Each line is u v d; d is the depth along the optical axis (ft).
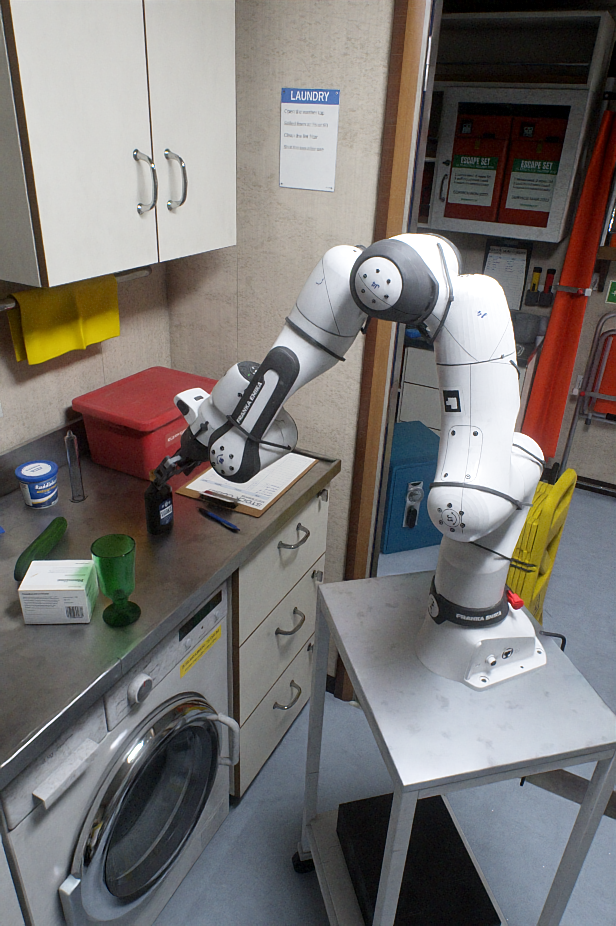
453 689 3.479
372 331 5.334
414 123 4.604
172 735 4.278
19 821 3.353
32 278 3.784
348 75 4.683
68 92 3.547
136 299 5.857
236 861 5.634
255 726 5.747
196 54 4.344
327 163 4.997
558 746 3.185
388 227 4.935
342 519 6.307
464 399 2.940
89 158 3.783
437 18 4.683
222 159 4.867
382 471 6.347
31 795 3.385
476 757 3.108
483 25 9.372
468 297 2.814
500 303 2.848
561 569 9.630
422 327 11.188
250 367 3.728
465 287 2.828
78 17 3.484
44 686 3.366
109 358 5.743
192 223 4.747
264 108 5.063
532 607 6.979
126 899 4.319
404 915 4.316
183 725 4.379
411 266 2.736
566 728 3.284
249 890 5.427
